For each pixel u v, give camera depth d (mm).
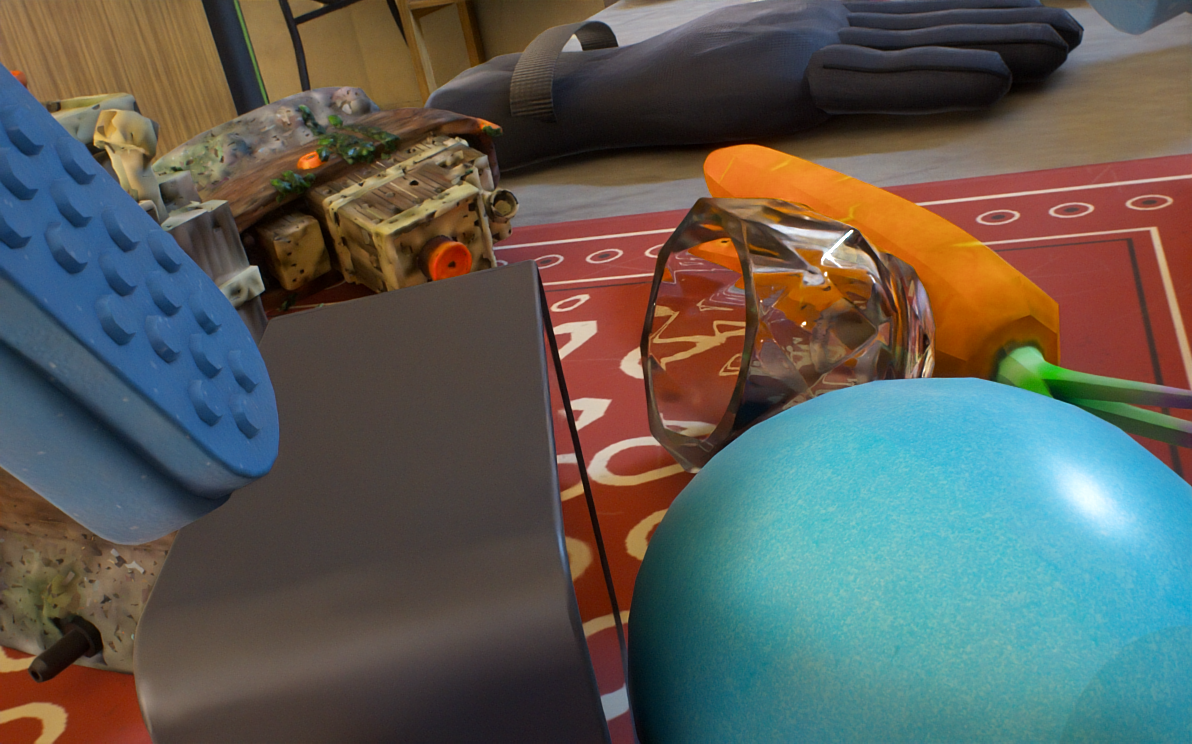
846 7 491
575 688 103
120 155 190
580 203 422
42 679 210
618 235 382
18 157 70
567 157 482
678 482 238
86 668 221
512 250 389
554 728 105
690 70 435
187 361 80
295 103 391
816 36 430
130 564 212
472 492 112
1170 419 197
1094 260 292
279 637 101
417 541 106
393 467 120
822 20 450
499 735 104
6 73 75
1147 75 423
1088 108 402
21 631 227
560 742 105
